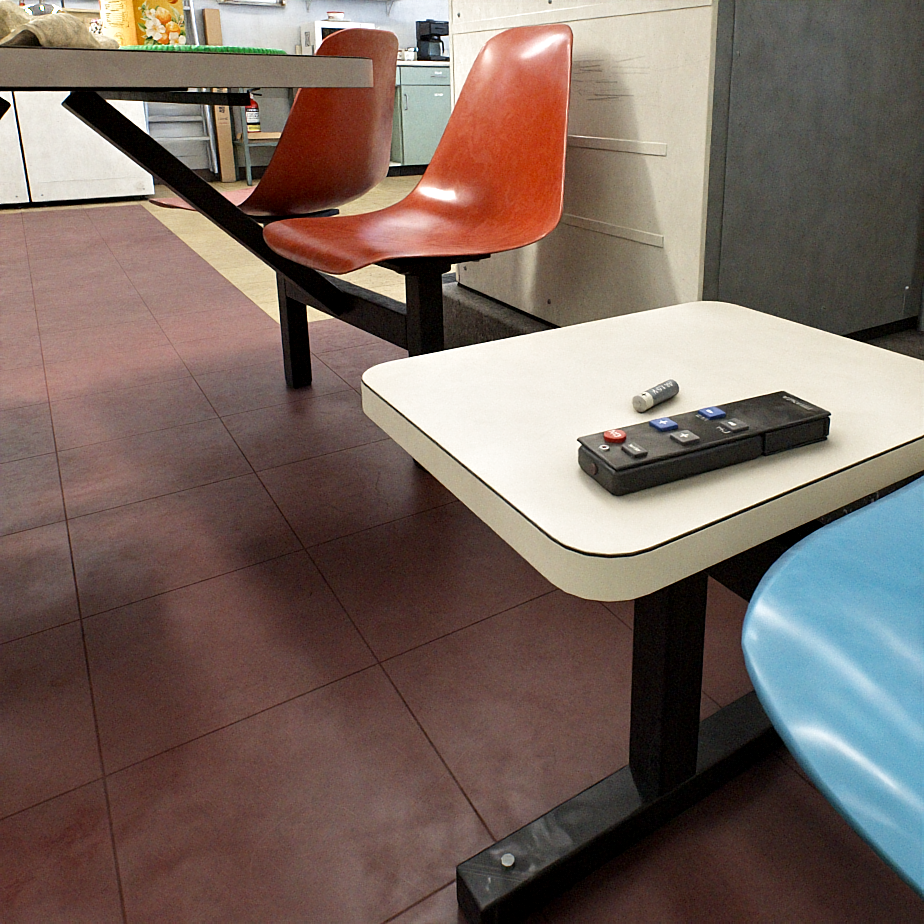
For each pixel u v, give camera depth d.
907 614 0.370
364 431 1.658
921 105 1.572
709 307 0.919
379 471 1.486
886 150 1.539
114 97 1.406
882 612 0.369
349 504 1.368
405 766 0.841
